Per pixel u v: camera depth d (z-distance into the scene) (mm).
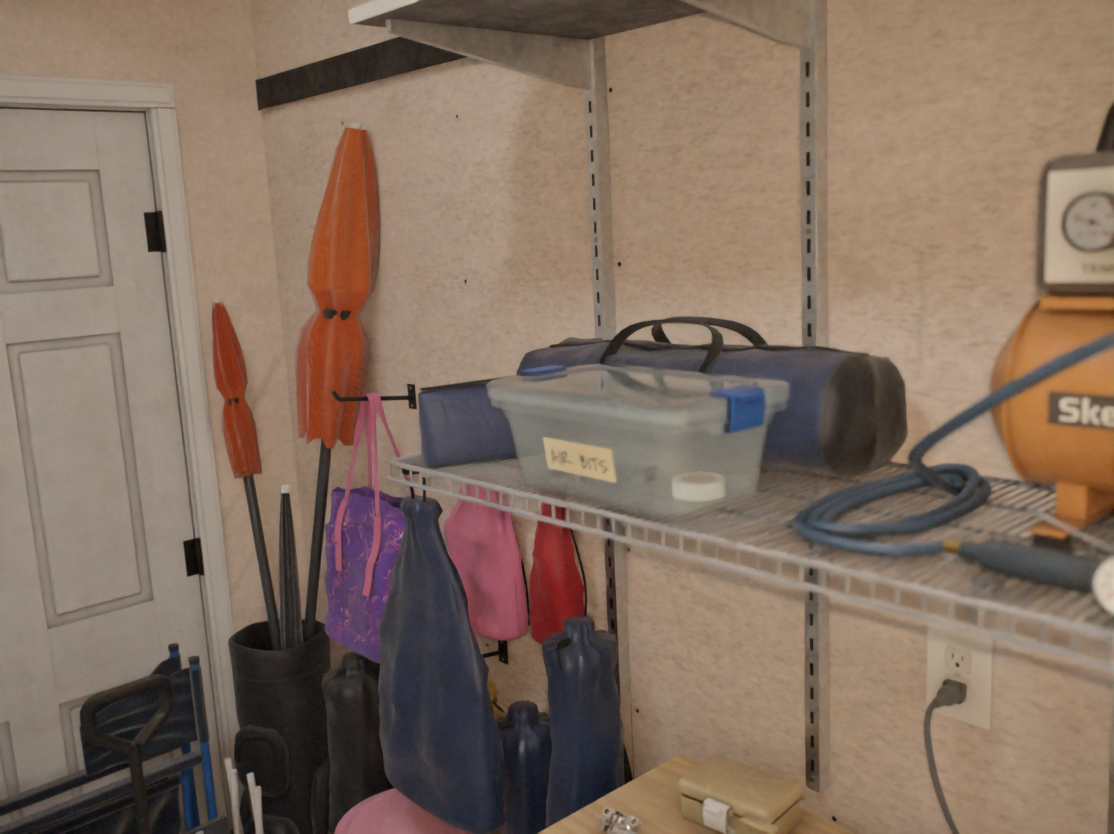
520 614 1961
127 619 2439
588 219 1751
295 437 2663
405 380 2243
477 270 1996
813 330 1422
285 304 2590
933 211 1297
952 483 1208
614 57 1650
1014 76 1199
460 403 1461
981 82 1228
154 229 2389
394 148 2137
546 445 1257
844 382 1216
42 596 2307
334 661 2699
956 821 1410
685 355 1423
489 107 1895
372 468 2403
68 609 2349
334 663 2700
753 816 1422
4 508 2236
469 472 1426
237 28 2469
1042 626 832
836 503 1143
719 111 1516
